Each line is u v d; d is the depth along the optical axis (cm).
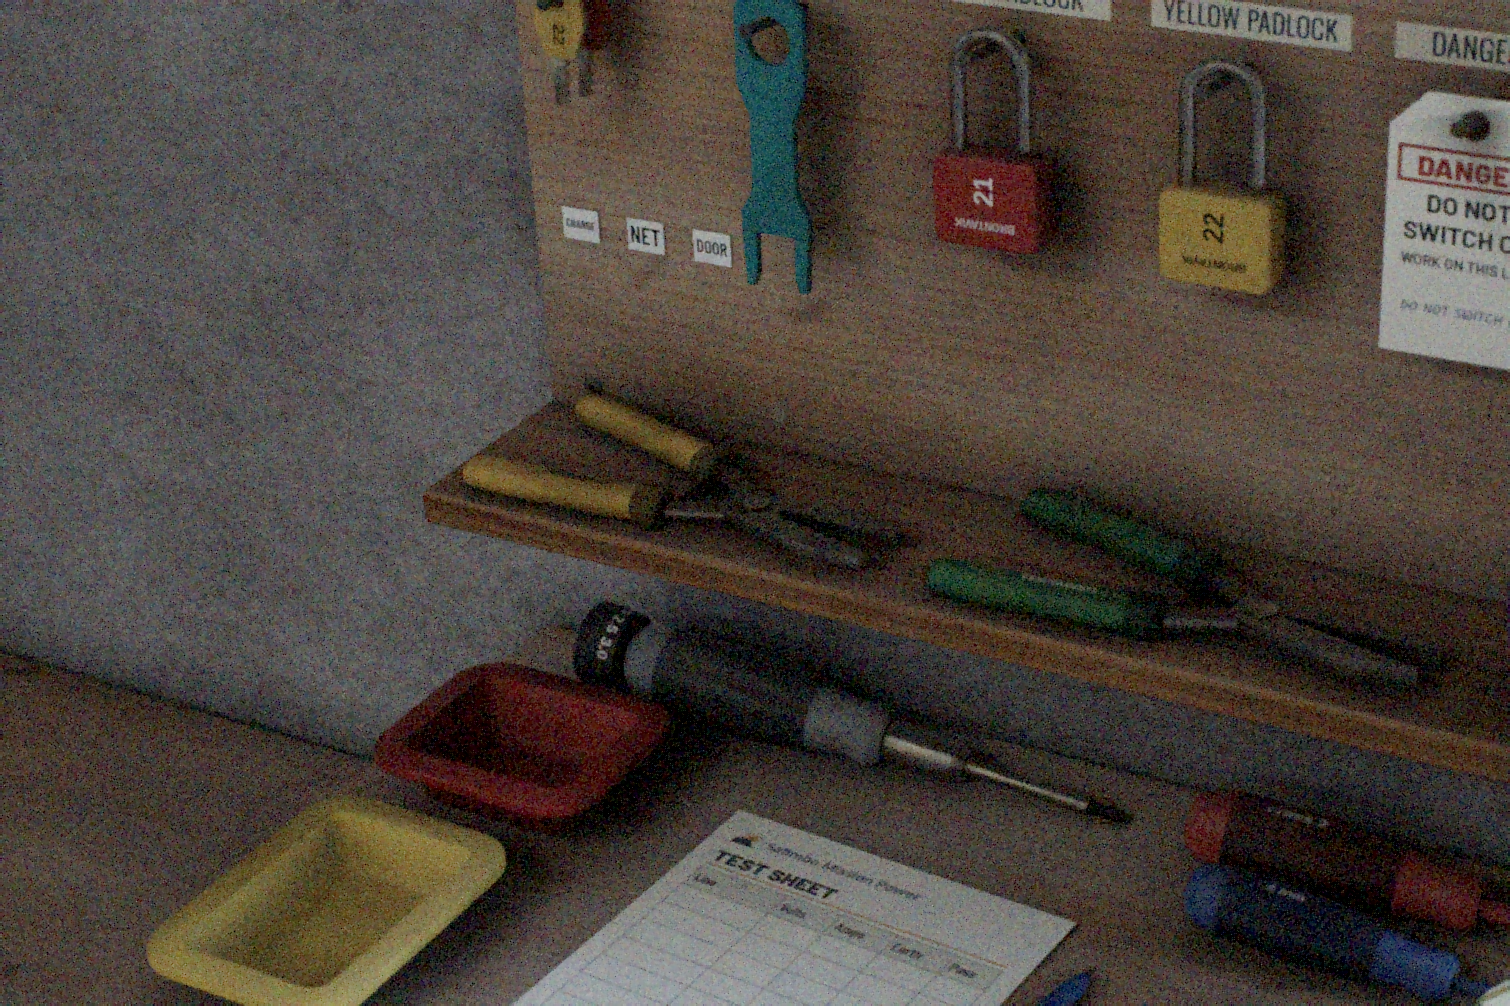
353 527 132.1
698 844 112.0
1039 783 112.8
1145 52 99.2
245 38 122.7
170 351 133.3
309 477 132.2
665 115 110.6
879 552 106.7
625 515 109.1
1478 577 101.3
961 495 110.3
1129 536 104.1
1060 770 115.2
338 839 111.2
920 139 105.3
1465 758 94.0
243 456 133.8
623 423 114.7
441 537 129.5
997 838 111.3
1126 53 99.6
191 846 131.7
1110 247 103.2
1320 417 101.8
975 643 102.2
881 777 115.4
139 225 130.9
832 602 104.8
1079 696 115.3
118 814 134.3
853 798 114.2
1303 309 100.3
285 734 140.7
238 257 128.5
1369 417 100.8
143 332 133.6
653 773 116.6
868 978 103.8
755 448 114.7
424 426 127.2
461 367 124.6
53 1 127.5
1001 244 101.9
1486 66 93.2
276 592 136.6
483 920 108.3
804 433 113.8
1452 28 93.2
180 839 132.2
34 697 144.1
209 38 123.8
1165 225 98.2
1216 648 99.4
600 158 113.1
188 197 128.5
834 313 110.6
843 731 115.2
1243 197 96.6
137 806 134.9
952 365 108.8
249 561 136.7
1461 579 101.7
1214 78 98.3
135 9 125.2
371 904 109.0
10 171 133.7
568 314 117.3
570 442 116.1
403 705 135.5
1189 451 105.1
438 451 127.4
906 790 114.5
